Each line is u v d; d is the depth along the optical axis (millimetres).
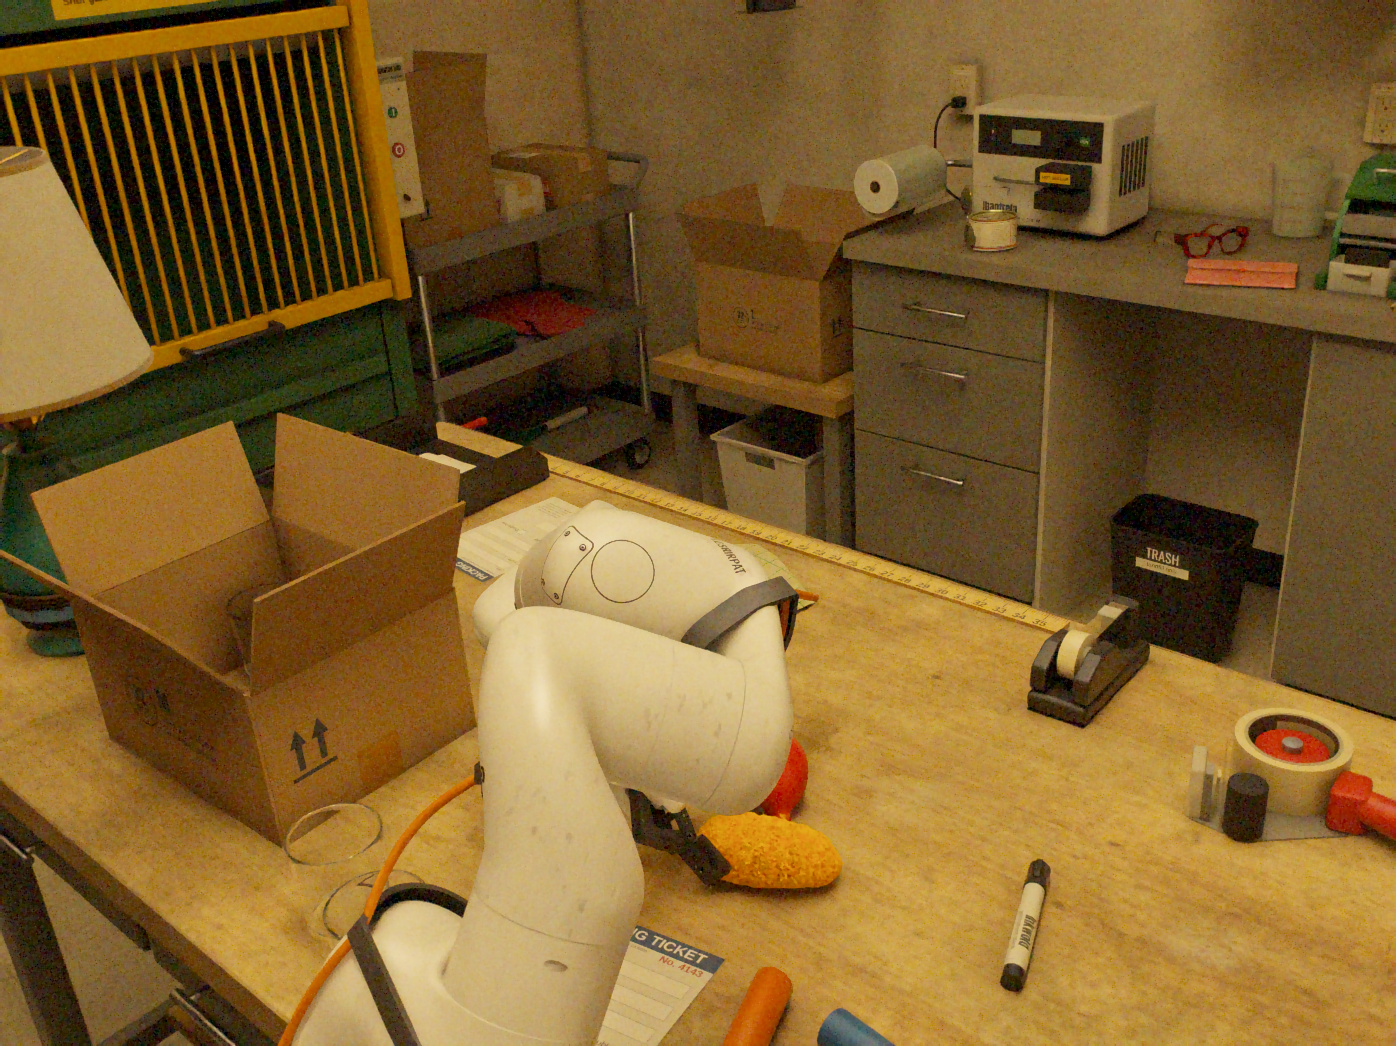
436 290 4084
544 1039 656
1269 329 3135
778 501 3676
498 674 689
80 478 1373
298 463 1476
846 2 3587
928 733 1349
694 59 3997
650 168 4270
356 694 1273
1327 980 1029
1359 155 2888
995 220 2930
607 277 4580
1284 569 2743
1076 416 3090
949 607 1573
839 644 1513
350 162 2951
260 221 3284
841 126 3737
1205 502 3397
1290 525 2701
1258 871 1141
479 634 1059
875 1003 1035
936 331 3075
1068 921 1102
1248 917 1093
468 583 1700
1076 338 2995
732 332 3572
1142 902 1116
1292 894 1114
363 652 1268
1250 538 2978
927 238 3097
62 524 1358
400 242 3002
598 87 4295
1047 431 2999
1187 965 1051
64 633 1589
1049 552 3157
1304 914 1093
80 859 1279
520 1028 653
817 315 3360
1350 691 2720
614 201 3867
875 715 1383
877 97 3627
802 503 3616
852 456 3716
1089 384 3100
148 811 1311
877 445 3310
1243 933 1078
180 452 1448
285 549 1525
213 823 1288
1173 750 1300
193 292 3367
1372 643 2654
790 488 3622
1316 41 2865
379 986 689
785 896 1149
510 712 672
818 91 3746
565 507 1885
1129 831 1197
